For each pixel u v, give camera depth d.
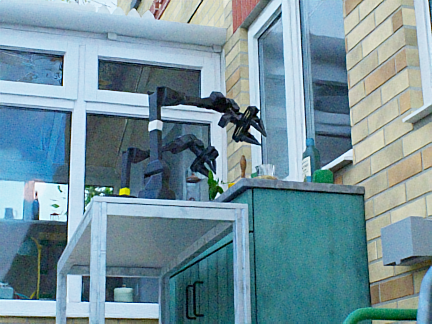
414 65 2.803
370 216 2.964
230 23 4.685
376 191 2.936
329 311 2.852
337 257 2.918
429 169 2.622
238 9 4.567
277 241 2.864
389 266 2.808
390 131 2.870
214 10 5.044
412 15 2.860
